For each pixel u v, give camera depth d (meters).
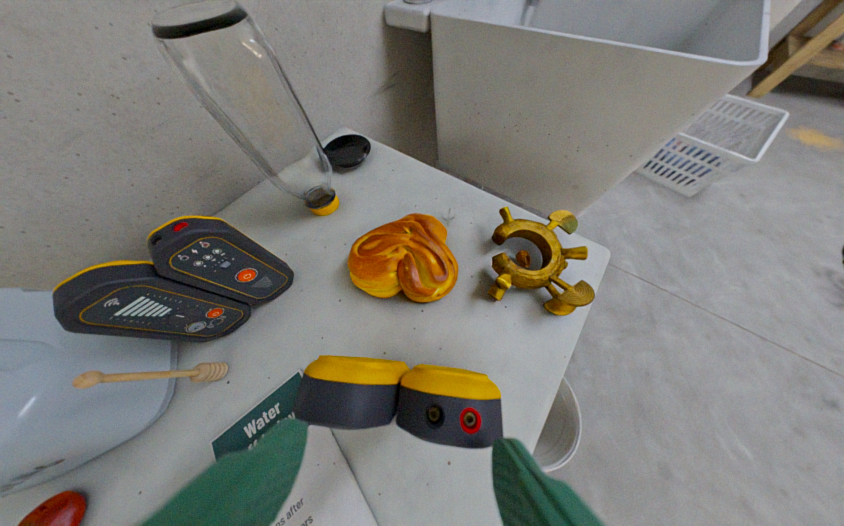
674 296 0.973
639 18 0.553
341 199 0.365
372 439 0.209
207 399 0.233
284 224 0.346
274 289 0.273
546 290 0.270
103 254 0.301
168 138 0.293
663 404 0.789
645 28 0.558
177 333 0.215
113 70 0.235
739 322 0.907
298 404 0.114
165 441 0.217
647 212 1.200
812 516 0.643
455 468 0.195
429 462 0.198
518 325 0.252
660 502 0.673
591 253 0.291
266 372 0.242
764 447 0.720
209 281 0.205
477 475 0.192
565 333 0.245
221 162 0.352
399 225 0.275
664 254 1.073
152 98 0.265
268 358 0.249
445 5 0.410
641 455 0.727
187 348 0.260
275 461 0.064
